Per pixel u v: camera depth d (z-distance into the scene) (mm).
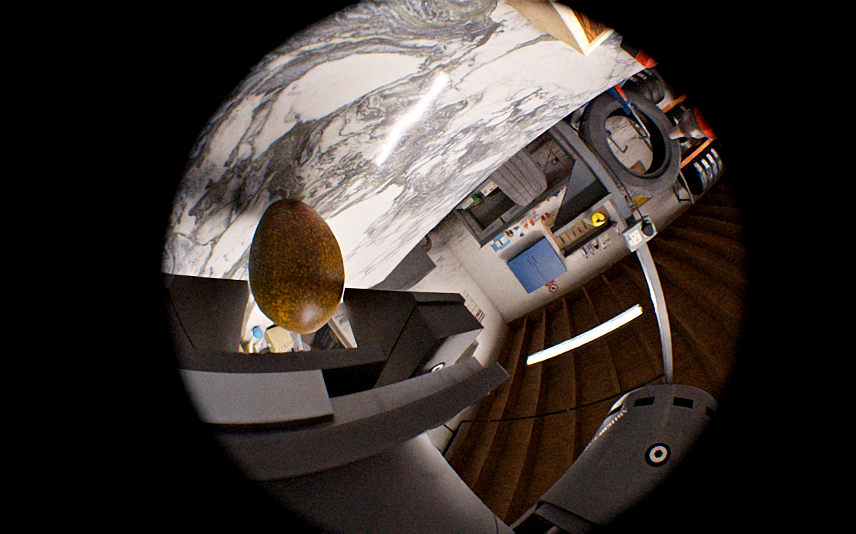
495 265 3356
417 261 2007
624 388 1008
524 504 620
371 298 84
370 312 85
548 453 988
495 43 70
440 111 138
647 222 442
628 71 118
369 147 131
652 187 510
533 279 2914
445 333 56
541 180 752
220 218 57
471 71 99
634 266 2171
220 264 77
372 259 409
